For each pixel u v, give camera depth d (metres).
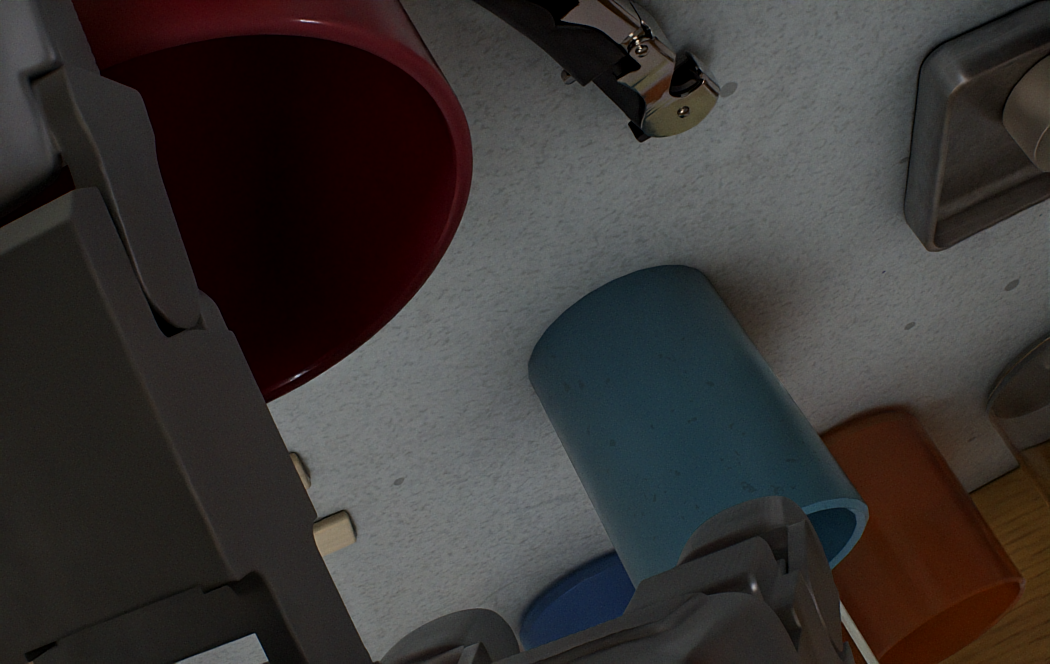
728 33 0.384
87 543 0.136
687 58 0.377
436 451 0.484
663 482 0.420
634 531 0.426
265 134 0.259
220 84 0.268
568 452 0.456
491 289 0.428
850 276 0.512
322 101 0.251
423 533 0.523
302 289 0.246
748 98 0.409
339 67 0.247
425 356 0.439
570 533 0.574
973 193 0.493
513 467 0.514
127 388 0.133
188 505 0.133
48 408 0.135
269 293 0.248
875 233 0.496
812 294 0.510
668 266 0.456
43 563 0.137
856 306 0.531
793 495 0.410
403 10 0.209
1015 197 0.493
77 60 0.146
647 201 0.427
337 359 0.240
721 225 0.453
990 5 0.423
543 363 0.457
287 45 0.259
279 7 0.182
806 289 0.505
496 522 0.540
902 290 0.536
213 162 0.262
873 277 0.519
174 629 0.142
